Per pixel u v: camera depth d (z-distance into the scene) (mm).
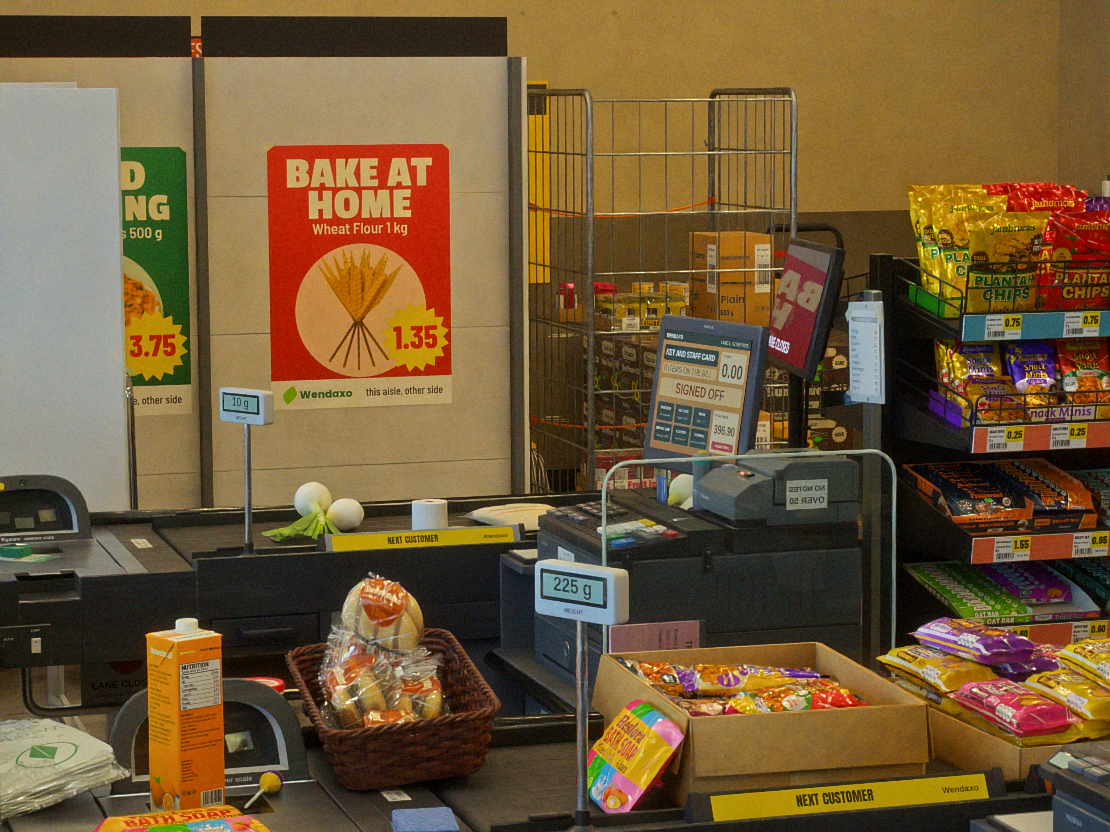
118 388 5958
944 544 5002
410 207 8785
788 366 5204
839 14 12269
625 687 3601
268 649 5189
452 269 8846
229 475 8707
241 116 8601
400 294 8805
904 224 12463
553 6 11888
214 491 8699
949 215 5040
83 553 5330
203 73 8509
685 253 12177
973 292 4911
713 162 9834
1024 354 5044
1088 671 3603
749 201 12238
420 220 8798
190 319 8620
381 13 11675
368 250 8760
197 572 5127
